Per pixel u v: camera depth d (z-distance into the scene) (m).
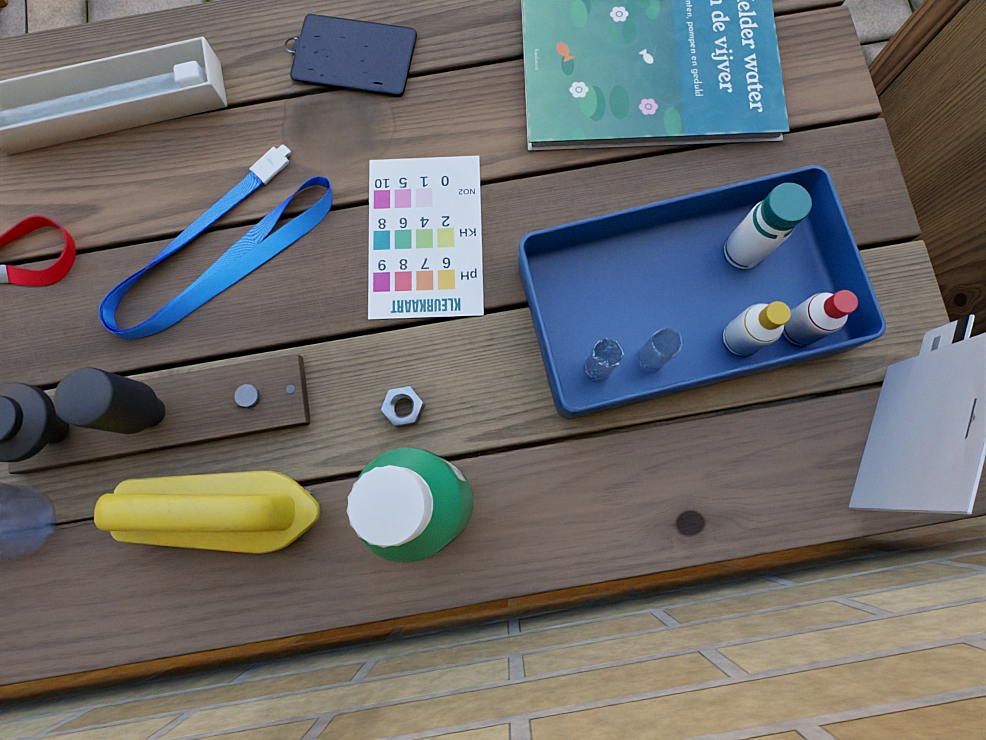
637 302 0.550
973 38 0.712
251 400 0.526
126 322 0.563
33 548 0.528
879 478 0.488
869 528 0.513
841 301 0.466
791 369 0.539
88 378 0.441
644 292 0.551
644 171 0.577
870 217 0.563
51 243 0.579
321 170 0.586
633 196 0.573
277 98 0.606
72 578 0.522
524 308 0.556
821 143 0.577
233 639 0.510
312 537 0.523
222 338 0.558
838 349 0.502
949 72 0.753
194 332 0.559
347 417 0.541
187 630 0.512
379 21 0.614
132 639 0.512
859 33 1.491
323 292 0.563
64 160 0.595
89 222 0.582
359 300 0.561
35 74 0.573
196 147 0.594
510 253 0.565
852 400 0.533
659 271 0.554
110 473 0.538
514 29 0.608
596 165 0.589
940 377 0.458
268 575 0.518
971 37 0.714
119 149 0.595
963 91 0.738
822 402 0.533
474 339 0.551
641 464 0.527
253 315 0.561
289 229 0.568
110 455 0.527
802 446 0.526
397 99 0.597
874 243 0.561
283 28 0.615
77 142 0.598
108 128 0.592
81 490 0.536
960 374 0.437
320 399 0.545
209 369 0.538
